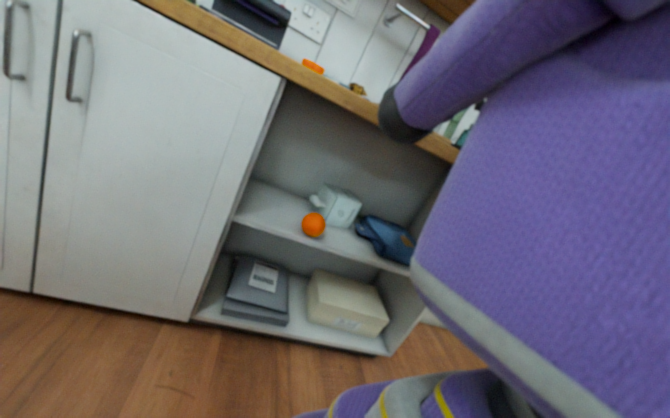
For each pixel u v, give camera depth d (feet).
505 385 1.160
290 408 2.700
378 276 4.373
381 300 4.084
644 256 0.537
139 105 1.822
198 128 1.940
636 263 0.543
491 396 1.165
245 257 3.568
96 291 2.395
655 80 0.610
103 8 1.584
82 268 2.274
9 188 1.926
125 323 2.697
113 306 2.490
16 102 1.715
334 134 3.316
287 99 3.062
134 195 2.077
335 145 3.378
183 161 2.023
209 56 1.766
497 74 0.851
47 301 2.553
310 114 3.171
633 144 0.587
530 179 0.740
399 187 3.777
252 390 2.686
